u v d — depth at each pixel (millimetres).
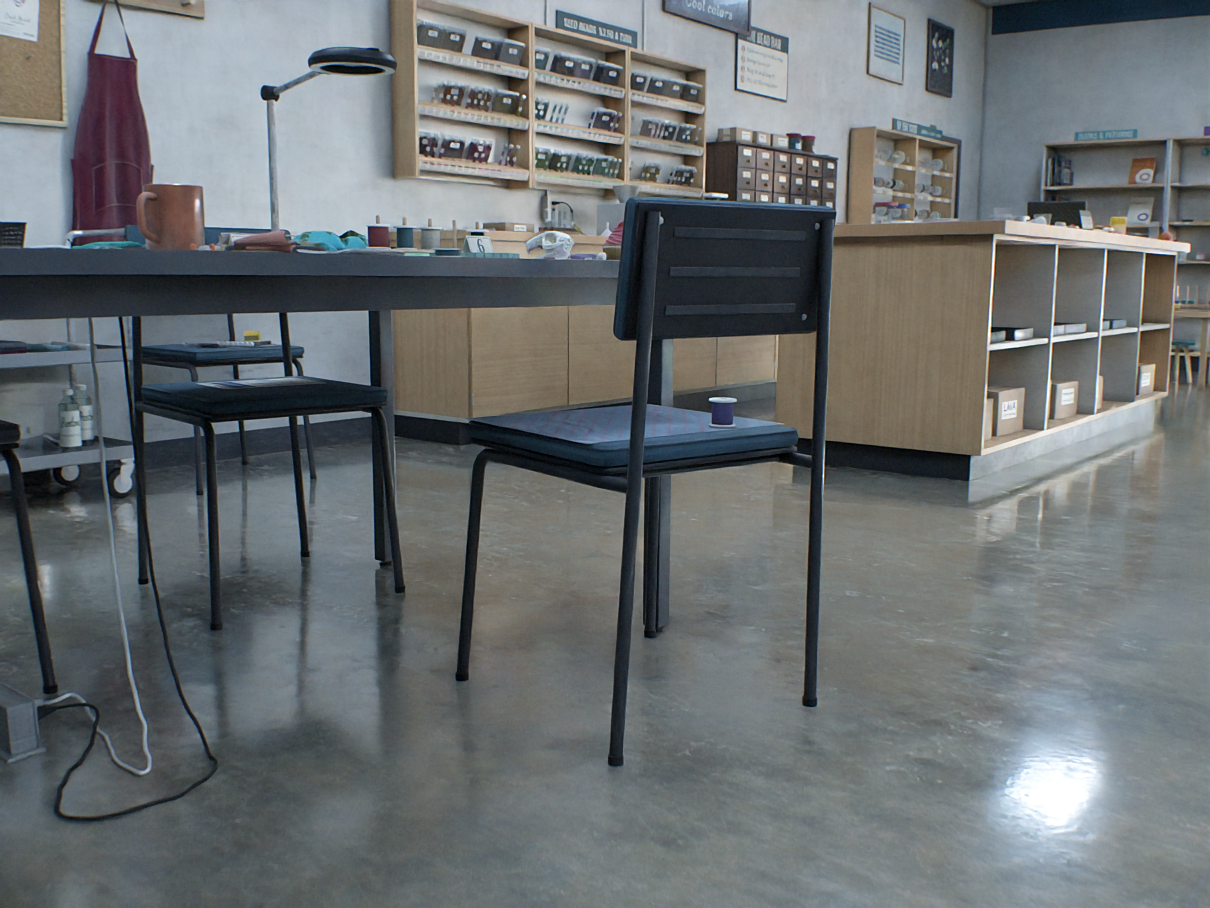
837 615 2427
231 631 2303
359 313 4891
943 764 1686
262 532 3188
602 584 2659
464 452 4648
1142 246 5154
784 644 2234
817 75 7705
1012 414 4378
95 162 3893
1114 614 2437
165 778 1626
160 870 1370
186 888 1330
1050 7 9524
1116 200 9376
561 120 5741
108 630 2303
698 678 2042
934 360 4026
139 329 2594
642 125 6140
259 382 2609
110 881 1340
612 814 1526
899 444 4145
